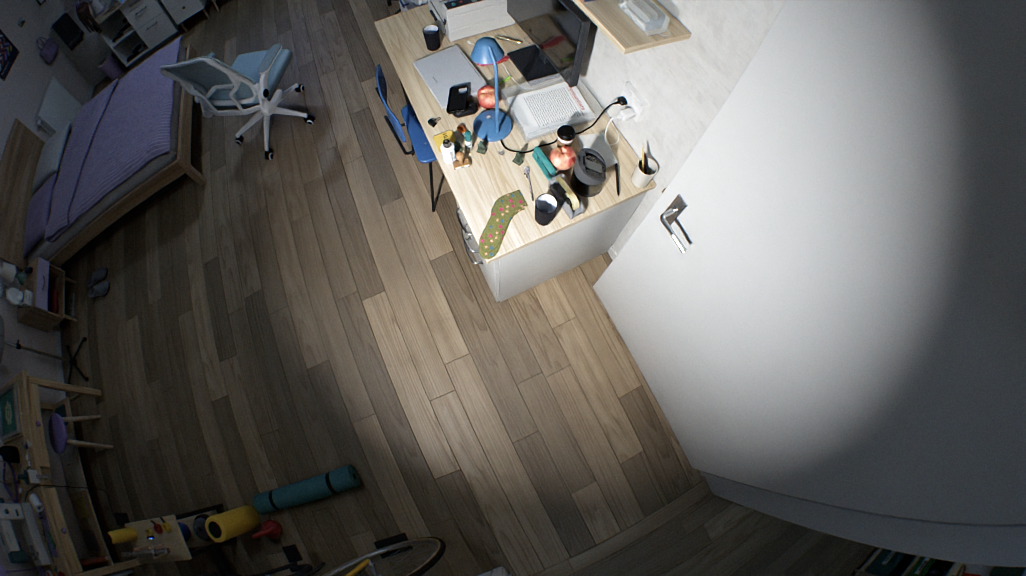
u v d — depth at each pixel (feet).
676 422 5.501
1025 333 0.622
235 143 7.972
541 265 5.617
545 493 5.518
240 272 6.850
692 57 3.107
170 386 6.001
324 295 6.689
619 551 5.101
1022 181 0.574
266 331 6.449
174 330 6.413
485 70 5.303
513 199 4.550
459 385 6.154
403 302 6.640
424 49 5.495
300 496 5.121
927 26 0.809
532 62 5.303
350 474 5.350
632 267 4.915
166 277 6.818
